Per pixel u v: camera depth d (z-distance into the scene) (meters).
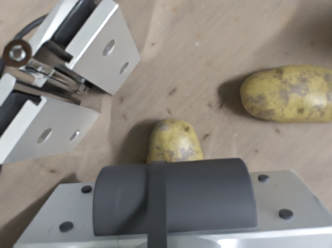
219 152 0.231
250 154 0.231
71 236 0.118
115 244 0.113
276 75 0.204
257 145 0.231
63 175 0.234
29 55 0.135
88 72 0.157
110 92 0.219
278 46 0.232
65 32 0.142
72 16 0.139
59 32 0.138
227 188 0.117
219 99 0.233
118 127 0.234
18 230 0.234
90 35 0.135
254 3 0.234
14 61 0.137
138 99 0.234
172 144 0.199
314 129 0.230
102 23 0.135
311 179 0.229
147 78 0.234
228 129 0.232
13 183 0.235
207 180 0.120
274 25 0.233
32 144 0.152
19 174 0.235
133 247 0.113
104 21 0.135
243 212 0.114
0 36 0.239
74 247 0.114
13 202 0.235
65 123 0.176
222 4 0.235
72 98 0.214
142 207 0.116
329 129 0.230
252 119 0.231
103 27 0.137
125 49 0.186
